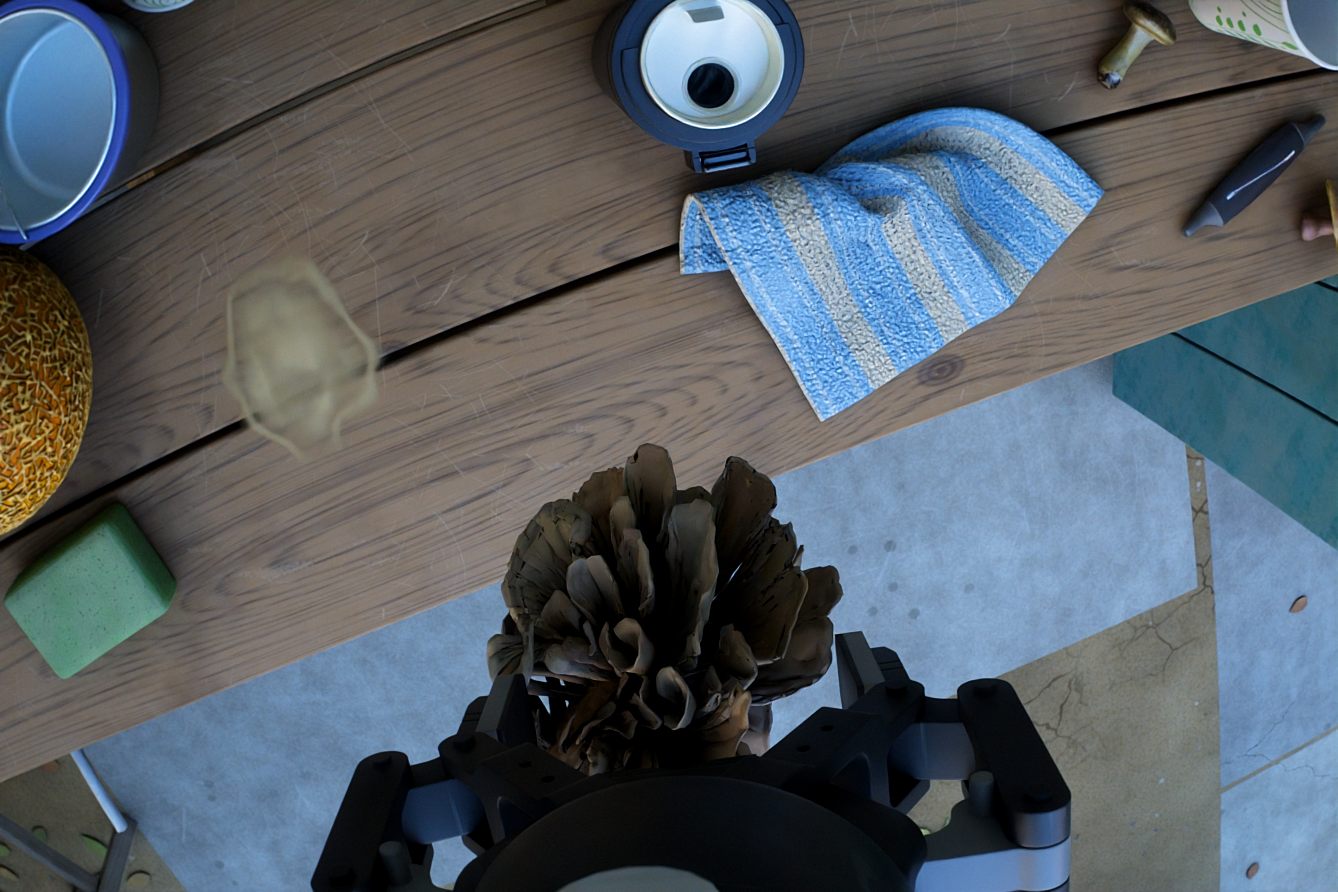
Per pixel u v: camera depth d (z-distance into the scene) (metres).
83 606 0.512
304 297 0.516
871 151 0.561
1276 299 1.148
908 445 1.563
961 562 1.673
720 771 0.210
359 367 0.558
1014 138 0.574
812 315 0.592
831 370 0.611
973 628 1.733
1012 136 0.573
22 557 0.520
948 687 1.770
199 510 0.545
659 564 0.292
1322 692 2.066
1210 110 0.605
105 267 0.474
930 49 0.549
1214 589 1.849
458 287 0.539
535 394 0.575
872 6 0.531
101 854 1.475
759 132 0.396
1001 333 0.633
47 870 1.462
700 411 0.605
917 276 0.601
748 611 0.281
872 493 1.580
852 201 0.535
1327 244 0.669
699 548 0.272
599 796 0.152
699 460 0.617
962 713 0.227
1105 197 0.613
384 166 0.501
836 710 0.218
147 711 0.583
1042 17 0.555
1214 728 2.007
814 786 0.196
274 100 0.468
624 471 0.293
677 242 0.562
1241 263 0.657
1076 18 0.560
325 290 0.518
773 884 0.130
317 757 1.518
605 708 0.279
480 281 0.541
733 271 0.549
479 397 0.567
